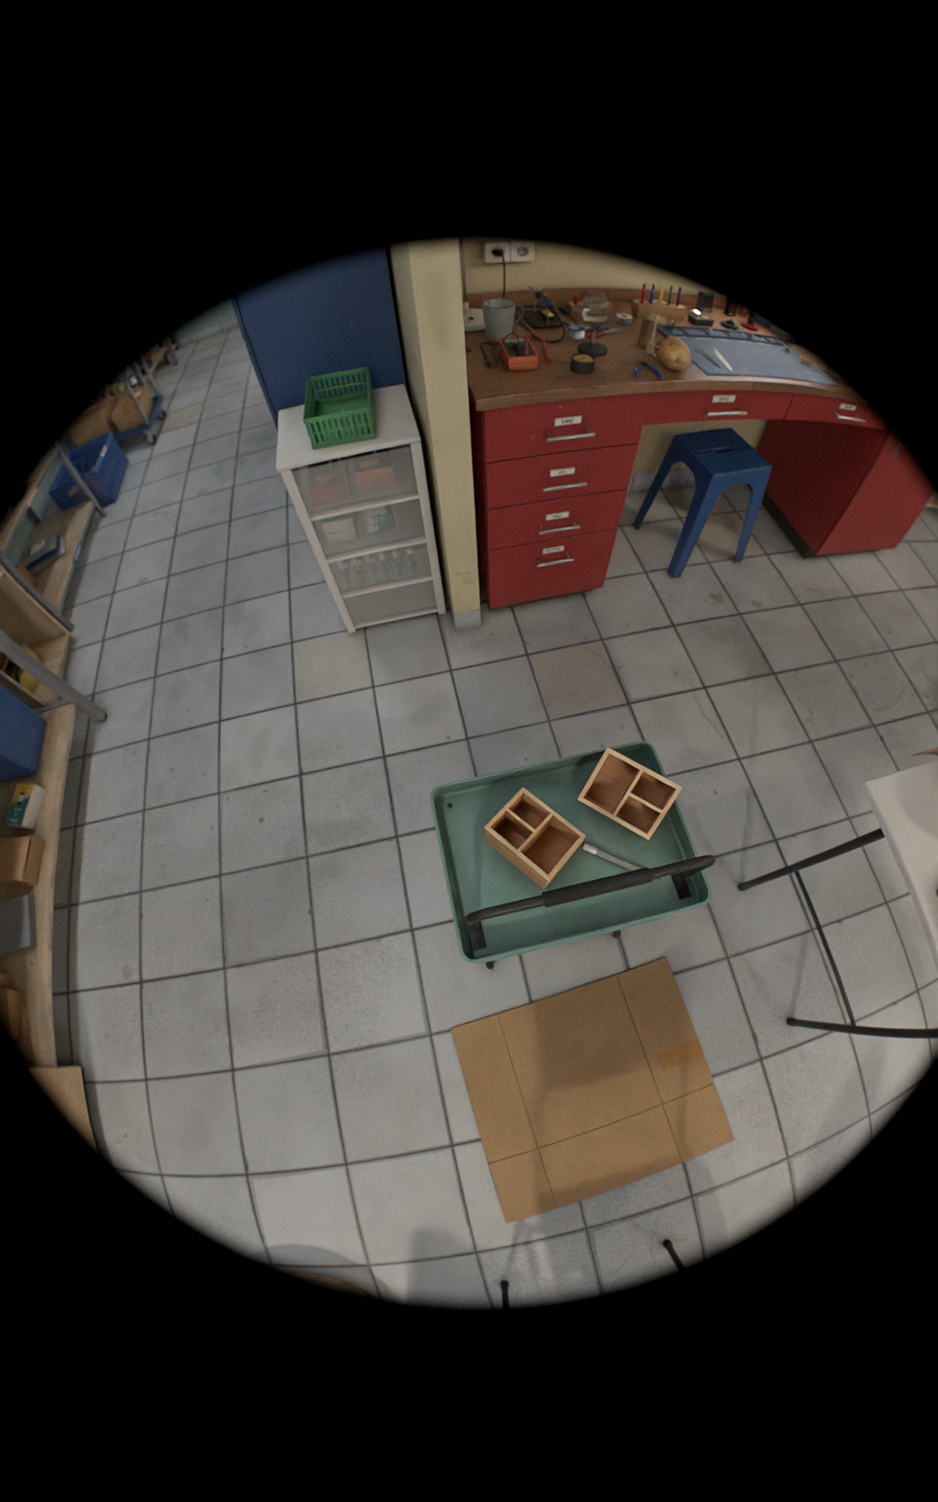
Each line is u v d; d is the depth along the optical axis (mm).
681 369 1092
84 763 1680
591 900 829
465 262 1165
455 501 1314
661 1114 1170
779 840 1456
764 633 1777
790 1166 1083
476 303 1289
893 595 1847
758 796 1517
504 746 1629
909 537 2004
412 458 1269
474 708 1694
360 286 1075
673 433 1875
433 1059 1259
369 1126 1194
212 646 1867
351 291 1083
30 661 1380
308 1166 1153
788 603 1835
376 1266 1038
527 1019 1286
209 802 1593
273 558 2052
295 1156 1164
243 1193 1119
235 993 1344
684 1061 1219
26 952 1245
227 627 1903
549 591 1760
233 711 1736
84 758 1689
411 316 939
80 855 1533
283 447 1223
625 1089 1201
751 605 1835
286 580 1991
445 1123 1193
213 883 1480
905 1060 1158
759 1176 1083
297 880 1474
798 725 1613
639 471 2034
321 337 1188
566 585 1749
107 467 2271
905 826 737
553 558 1611
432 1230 1081
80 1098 1129
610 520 1504
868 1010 1234
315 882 1469
